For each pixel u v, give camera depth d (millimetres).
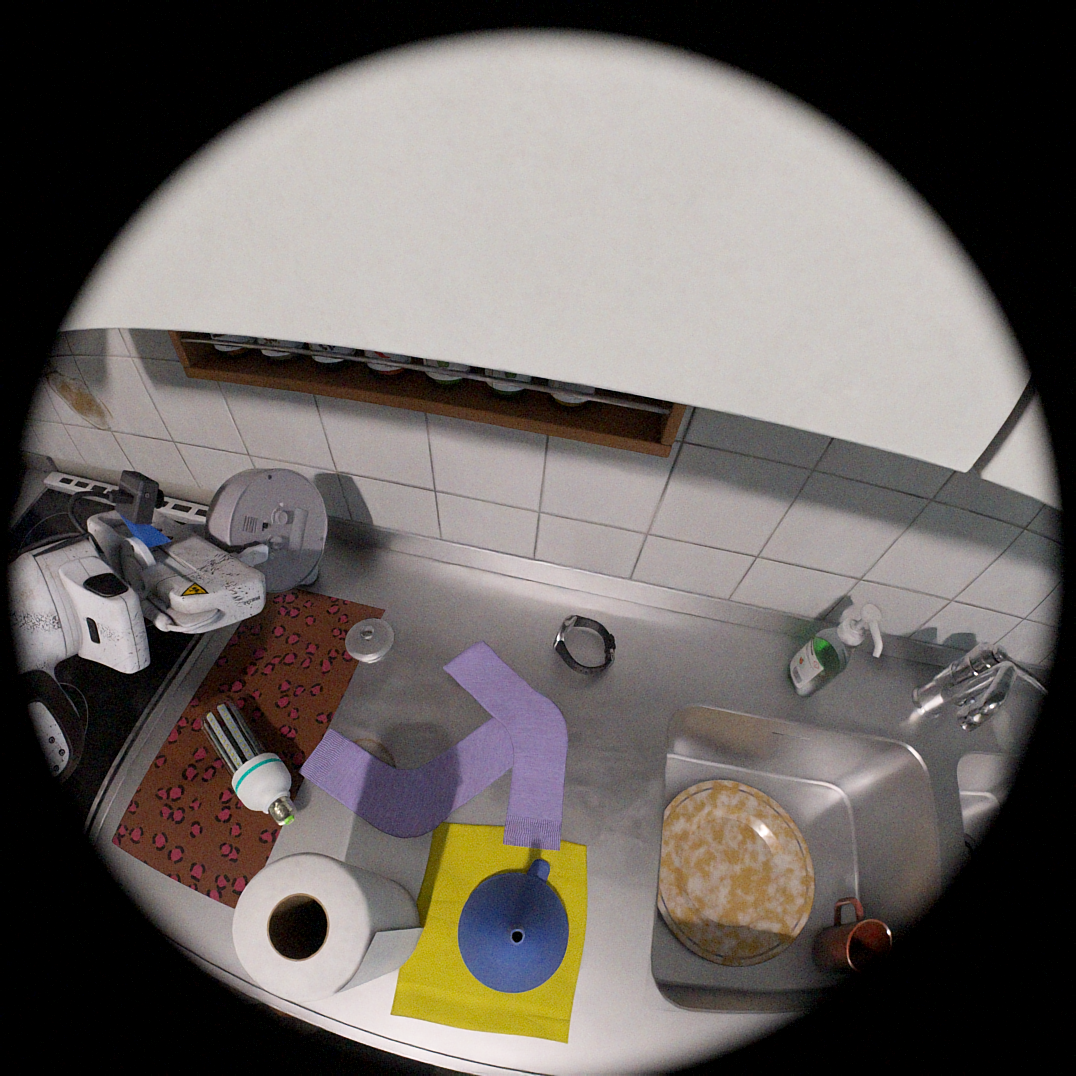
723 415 467
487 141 77
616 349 104
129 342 540
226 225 96
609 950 436
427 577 728
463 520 672
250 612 376
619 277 92
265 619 655
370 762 541
